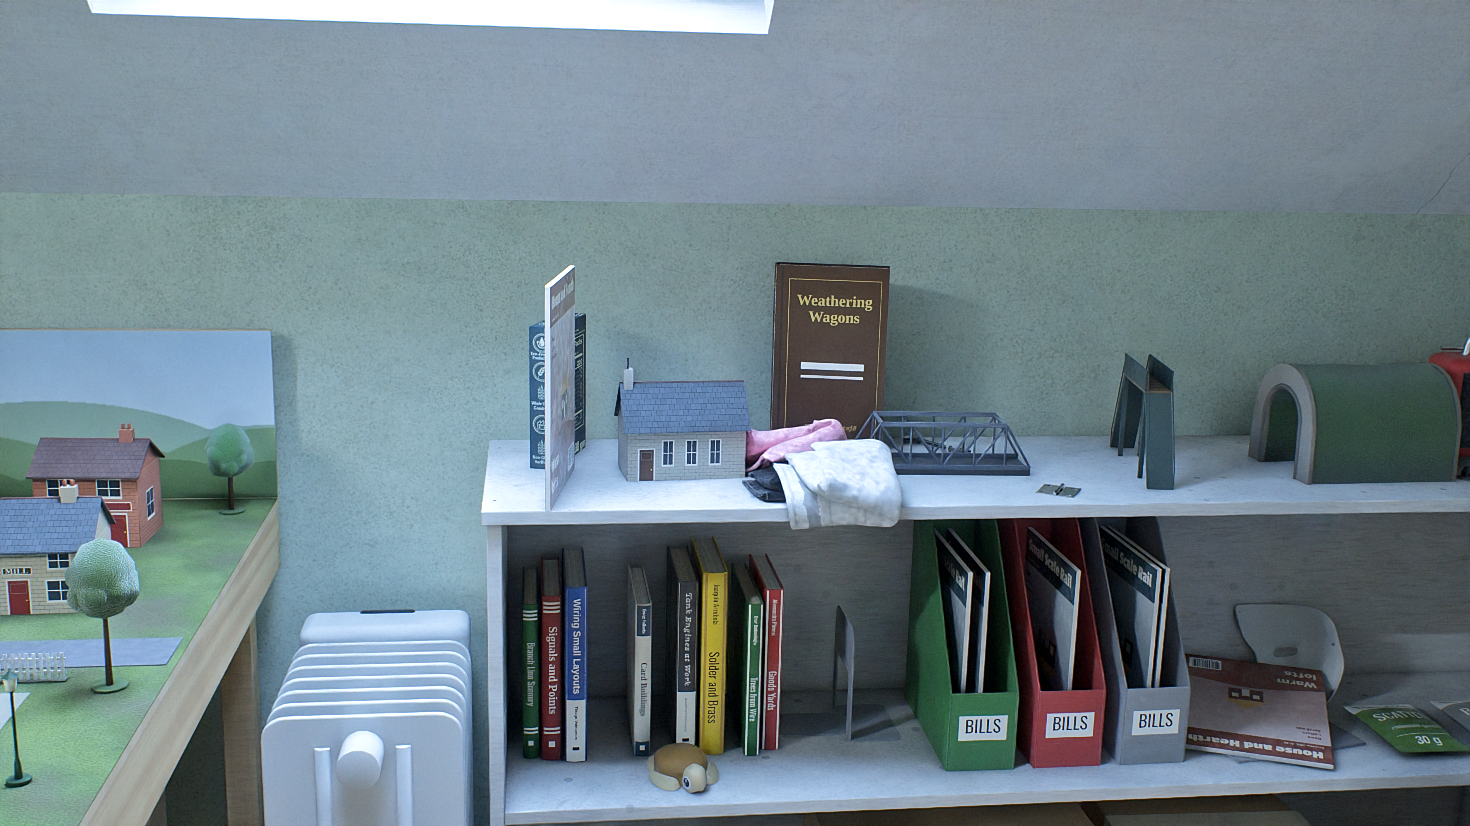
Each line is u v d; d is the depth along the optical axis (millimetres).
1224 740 2100
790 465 1853
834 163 2043
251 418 2063
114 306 2030
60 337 2005
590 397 2146
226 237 2029
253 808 2108
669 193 2081
